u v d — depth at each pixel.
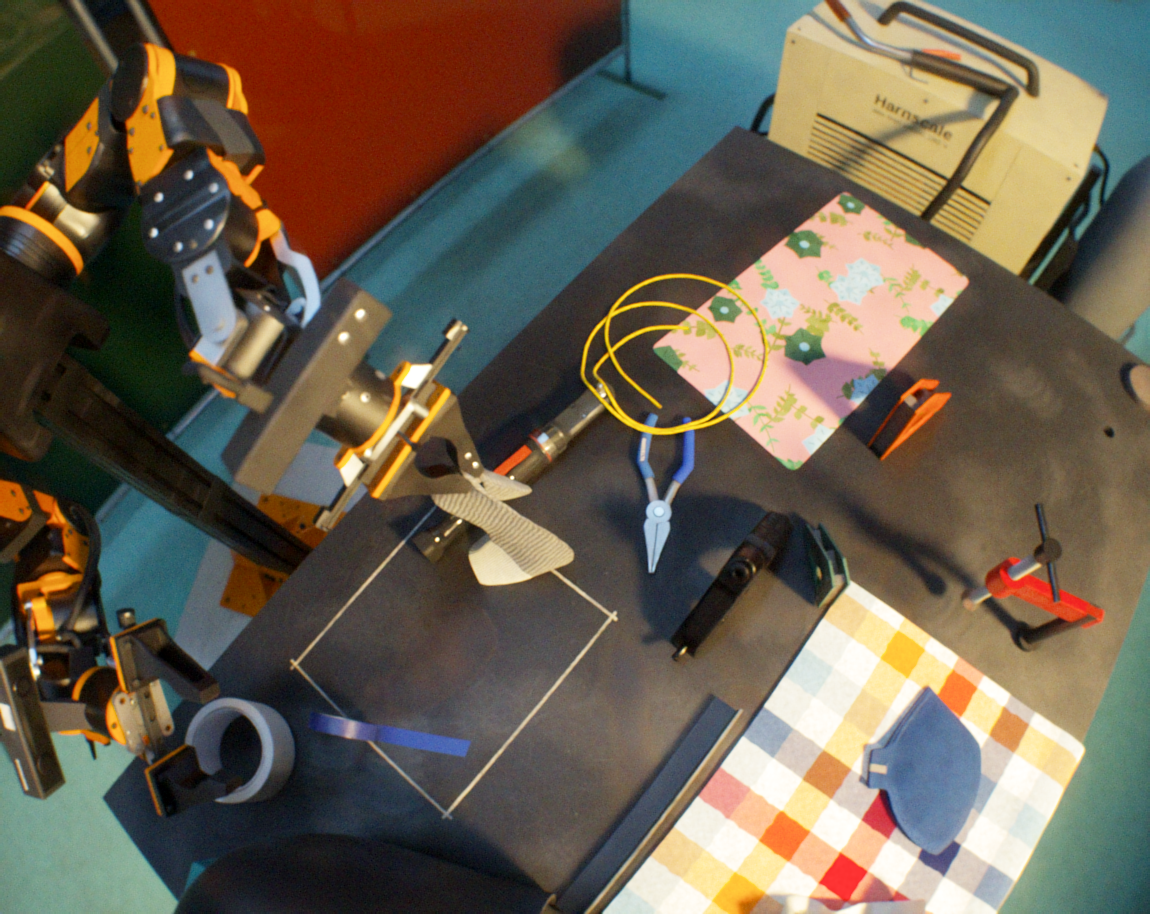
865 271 0.775
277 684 0.609
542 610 0.628
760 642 0.600
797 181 0.851
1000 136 0.808
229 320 0.337
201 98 0.391
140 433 0.642
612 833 0.535
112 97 0.370
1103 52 2.408
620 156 2.106
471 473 0.497
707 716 0.572
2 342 0.417
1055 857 1.135
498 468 0.651
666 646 0.605
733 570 0.521
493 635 0.620
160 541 1.618
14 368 0.434
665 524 0.646
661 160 2.086
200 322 0.338
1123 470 0.639
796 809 0.527
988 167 0.861
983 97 0.830
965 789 0.512
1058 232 1.082
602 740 0.572
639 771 0.558
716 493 0.667
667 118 2.184
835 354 0.725
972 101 0.825
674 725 0.573
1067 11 2.579
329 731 0.528
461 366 1.782
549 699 0.591
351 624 0.632
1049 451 0.657
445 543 0.640
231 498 0.824
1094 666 0.553
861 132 0.978
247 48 1.129
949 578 0.609
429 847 0.537
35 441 0.467
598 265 0.803
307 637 0.628
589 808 0.546
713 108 2.200
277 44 1.177
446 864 0.441
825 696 0.569
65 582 0.523
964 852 0.492
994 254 0.970
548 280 1.889
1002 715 0.542
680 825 0.531
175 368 1.459
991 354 0.716
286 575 0.980
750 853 0.515
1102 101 0.834
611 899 0.510
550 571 0.644
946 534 0.629
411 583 0.647
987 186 0.887
